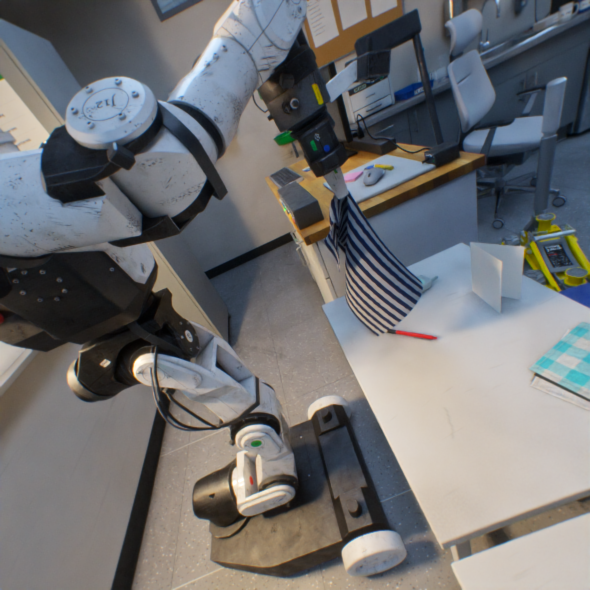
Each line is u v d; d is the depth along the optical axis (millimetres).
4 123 1269
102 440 1382
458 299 763
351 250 548
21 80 1212
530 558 385
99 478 1288
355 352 758
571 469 434
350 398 1510
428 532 1001
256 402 778
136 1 2147
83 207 257
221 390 710
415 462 513
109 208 264
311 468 1142
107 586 1145
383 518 929
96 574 1125
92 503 1215
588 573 361
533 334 612
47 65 1383
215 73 300
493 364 595
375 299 584
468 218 1091
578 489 416
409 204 1017
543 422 489
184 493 1449
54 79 1385
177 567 1212
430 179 966
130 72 2333
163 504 1447
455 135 2505
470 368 607
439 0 2477
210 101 290
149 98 247
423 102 2323
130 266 524
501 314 679
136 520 1371
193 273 2068
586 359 535
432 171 1011
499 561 392
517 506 424
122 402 1602
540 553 385
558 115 1352
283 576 1058
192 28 2271
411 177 1019
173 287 1811
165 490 1502
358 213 520
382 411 608
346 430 1184
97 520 1207
